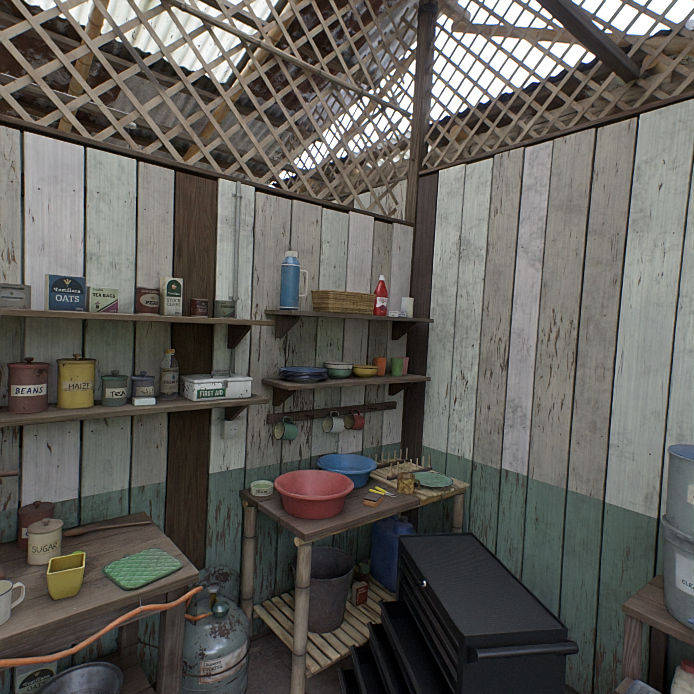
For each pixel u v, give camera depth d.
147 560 1.517
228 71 3.400
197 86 3.521
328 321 2.443
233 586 1.933
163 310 1.833
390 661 1.805
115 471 1.835
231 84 3.520
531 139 2.236
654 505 1.846
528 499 2.242
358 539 2.706
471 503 2.489
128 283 1.812
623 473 1.927
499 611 1.490
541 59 2.240
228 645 1.764
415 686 1.483
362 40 3.295
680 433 1.780
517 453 2.285
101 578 1.437
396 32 2.651
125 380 1.685
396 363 2.581
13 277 1.588
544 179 2.186
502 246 2.349
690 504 1.497
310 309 2.364
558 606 2.140
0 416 1.446
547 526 2.172
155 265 1.869
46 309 1.584
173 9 2.892
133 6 1.800
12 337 1.598
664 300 1.819
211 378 1.873
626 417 1.918
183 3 1.875
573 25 1.614
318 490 2.147
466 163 2.545
